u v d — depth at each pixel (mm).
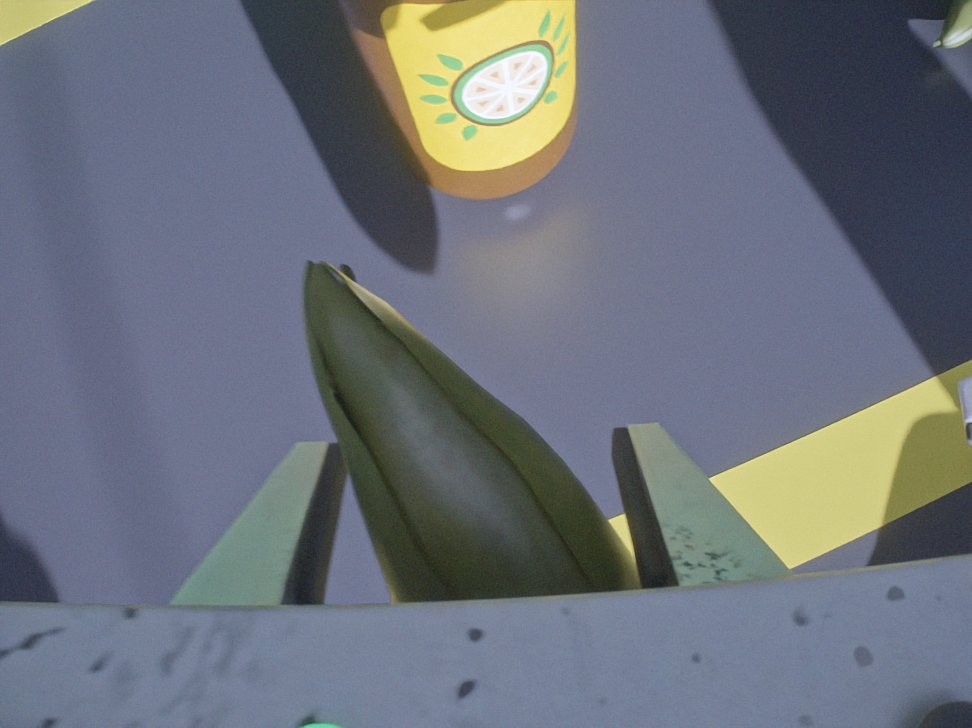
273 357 262
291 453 96
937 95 263
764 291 248
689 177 264
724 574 71
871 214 252
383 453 82
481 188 253
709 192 261
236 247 277
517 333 254
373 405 82
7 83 321
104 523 251
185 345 268
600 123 275
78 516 253
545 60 203
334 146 286
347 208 276
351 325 83
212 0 319
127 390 265
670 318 249
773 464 231
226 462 253
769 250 252
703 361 244
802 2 282
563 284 257
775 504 227
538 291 258
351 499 244
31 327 279
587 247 260
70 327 276
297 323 265
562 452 240
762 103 270
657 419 240
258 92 299
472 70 193
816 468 228
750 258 252
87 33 324
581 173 269
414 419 81
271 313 267
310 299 86
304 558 81
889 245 247
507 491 81
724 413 238
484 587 79
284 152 288
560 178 270
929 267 243
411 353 83
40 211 295
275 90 298
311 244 274
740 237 255
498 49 187
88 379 269
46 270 286
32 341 277
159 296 275
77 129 306
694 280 252
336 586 236
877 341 238
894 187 254
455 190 257
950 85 263
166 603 240
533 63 200
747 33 280
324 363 92
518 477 82
